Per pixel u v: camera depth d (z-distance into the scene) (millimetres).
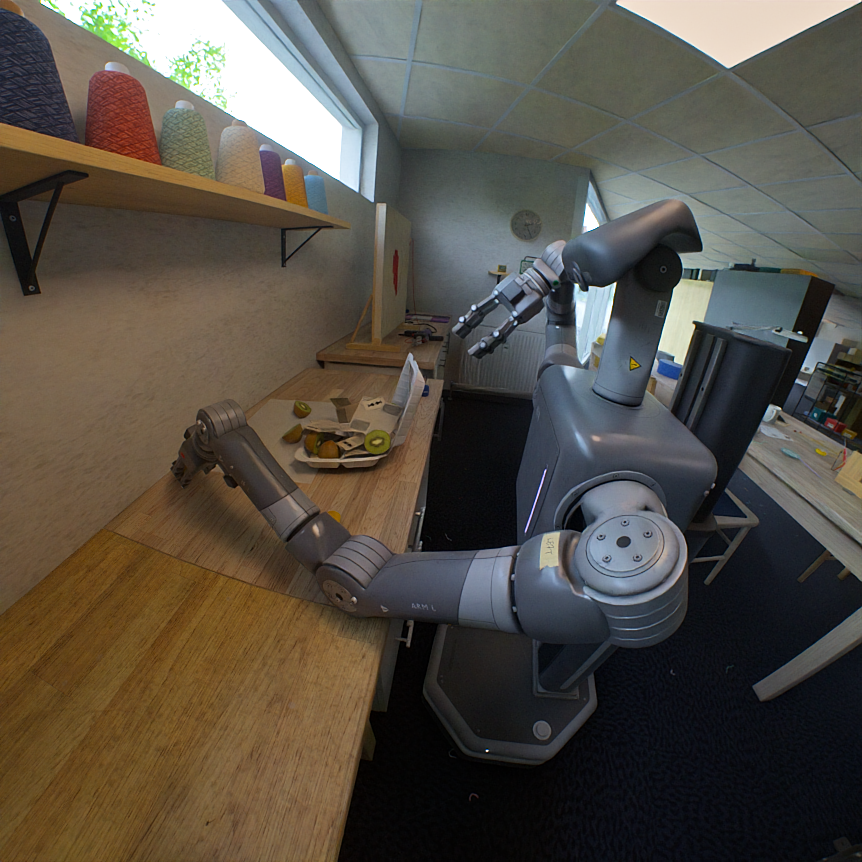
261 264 871
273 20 626
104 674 246
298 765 223
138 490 530
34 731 173
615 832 484
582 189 2136
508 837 497
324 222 838
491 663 754
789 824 409
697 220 2545
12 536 283
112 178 254
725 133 1061
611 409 349
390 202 2150
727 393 301
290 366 1185
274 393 1060
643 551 204
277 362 1083
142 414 533
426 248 2545
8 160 155
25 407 302
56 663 235
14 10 125
